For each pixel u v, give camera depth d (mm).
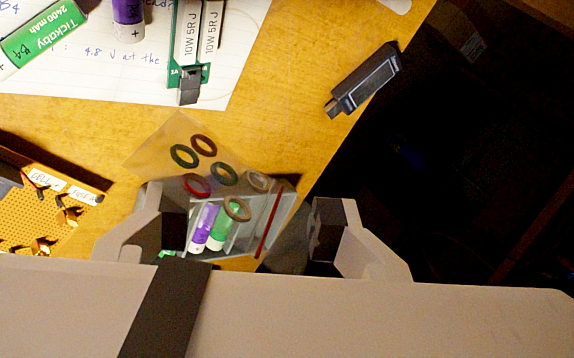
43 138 273
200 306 123
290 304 128
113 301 121
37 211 289
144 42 266
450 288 141
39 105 259
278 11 301
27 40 219
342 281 138
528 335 130
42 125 267
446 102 1948
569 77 1568
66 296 120
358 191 2017
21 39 219
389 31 363
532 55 1660
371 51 366
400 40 375
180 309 118
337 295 132
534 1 943
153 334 110
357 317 128
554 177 1831
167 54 278
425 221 1964
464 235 2064
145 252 162
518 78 1689
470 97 2021
